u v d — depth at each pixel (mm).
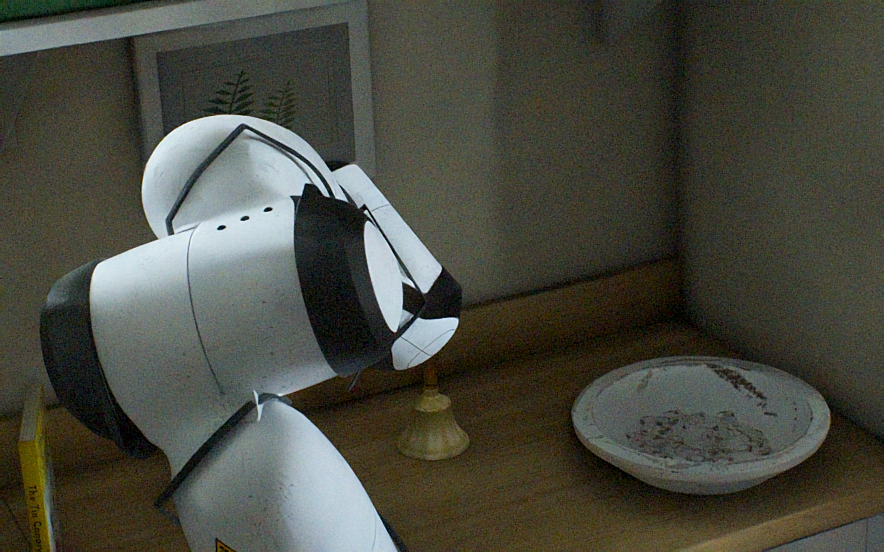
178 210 1100
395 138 2093
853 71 1927
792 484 1917
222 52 1948
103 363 1039
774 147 2086
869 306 1981
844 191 1982
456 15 2080
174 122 1949
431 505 1909
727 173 2186
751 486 1910
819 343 2080
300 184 1146
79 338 1039
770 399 2020
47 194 1925
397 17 2047
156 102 1929
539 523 1864
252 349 1026
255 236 1040
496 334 2219
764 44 2065
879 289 1959
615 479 1944
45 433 1763
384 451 2028
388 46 2053
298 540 1030
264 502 1013
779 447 1950
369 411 2123
